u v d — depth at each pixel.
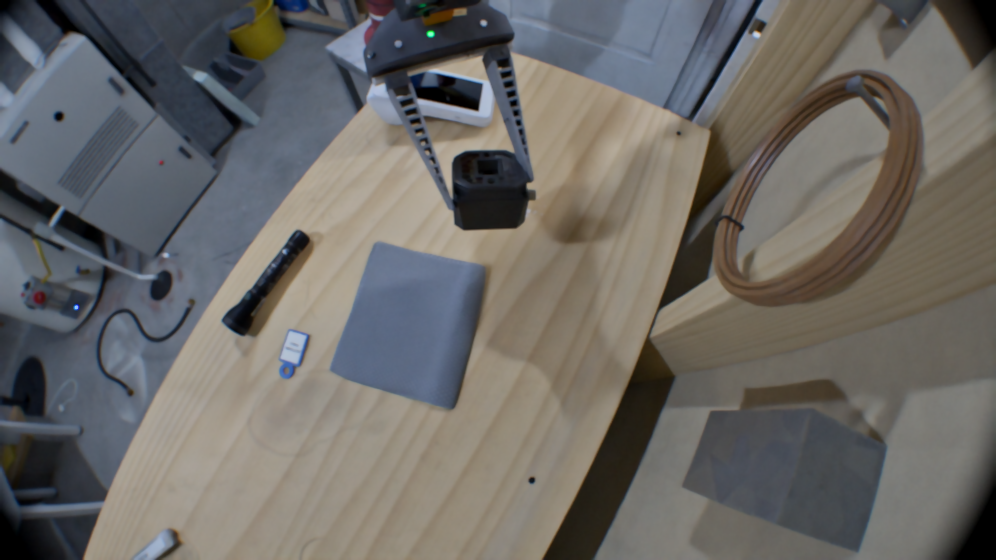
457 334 0.391
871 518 0.115
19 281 0.889
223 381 0.381
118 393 1.159
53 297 1.063
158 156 1.216
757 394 0.277
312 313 0.413
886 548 0.096
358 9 1.847
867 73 0.116
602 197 0.464
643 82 1.545
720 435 0.207
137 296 1.331
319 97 1.730
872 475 0.124
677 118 0.518
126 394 1.160
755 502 0.143
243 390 0.378
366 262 0.437
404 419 0.368
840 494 0.123
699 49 1.296
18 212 0.894
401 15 0.235
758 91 0.448
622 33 1.381
